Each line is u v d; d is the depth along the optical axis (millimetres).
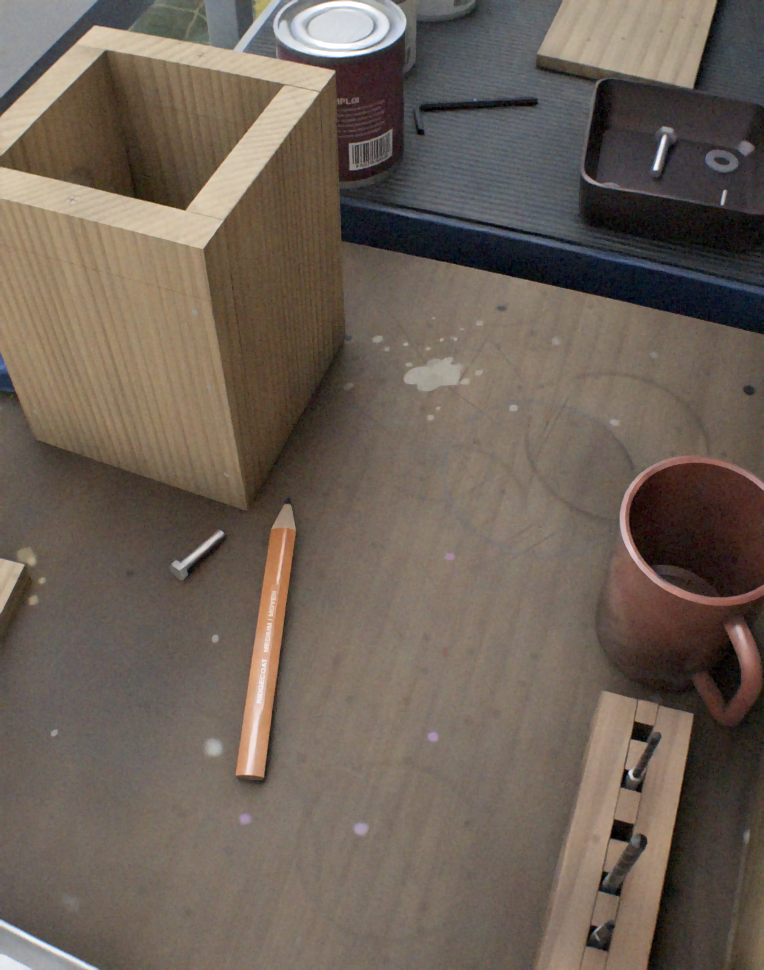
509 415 634
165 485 603
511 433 626
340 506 595
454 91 808
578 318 682
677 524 534
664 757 473
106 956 450
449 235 728
